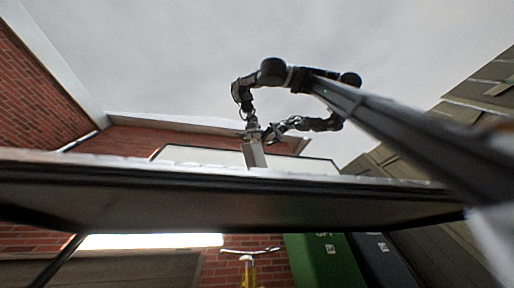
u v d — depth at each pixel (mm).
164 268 871
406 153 175
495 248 90
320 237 1184
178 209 457
